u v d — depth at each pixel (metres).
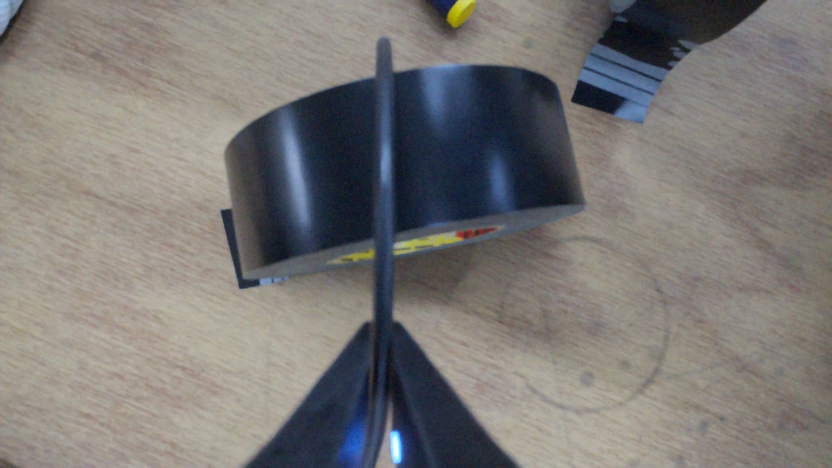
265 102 0.225
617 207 0.228
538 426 0.215
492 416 0.214
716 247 0.229
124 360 0.208
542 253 0.224
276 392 0.210
